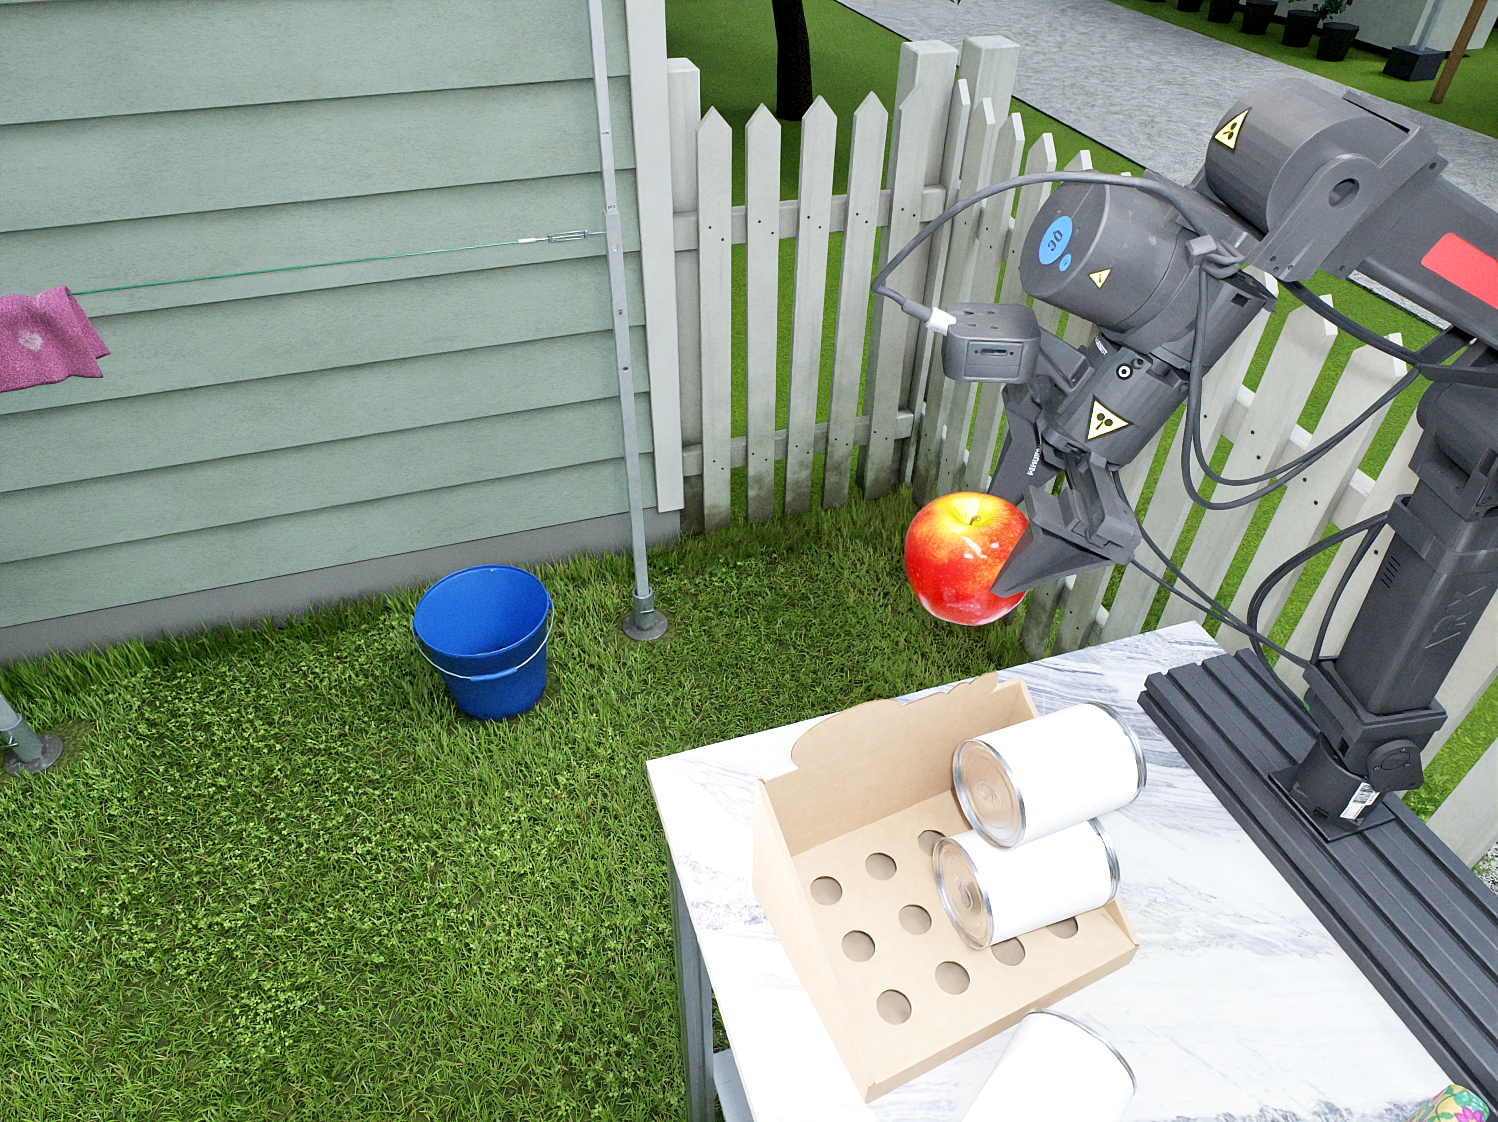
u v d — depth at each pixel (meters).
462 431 2.091
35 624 2.061
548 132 1.752
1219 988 0.723
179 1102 1.468
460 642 2.124
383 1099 1.487
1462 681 1.217
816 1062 0.681
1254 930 0.759
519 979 1.617
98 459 1.876
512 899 1.746
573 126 1.760
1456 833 1.267
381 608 2.293
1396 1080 0.673
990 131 1.907
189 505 1.998
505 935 1.690
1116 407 0.493
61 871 1.766
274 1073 1.514
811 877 0.755
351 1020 1.564
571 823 1.865
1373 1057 0.685
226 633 2.189
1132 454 0.513
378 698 2.086
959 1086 0.669
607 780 1.933
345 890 1.750
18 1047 1.525
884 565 2.438
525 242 1.616
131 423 1.856
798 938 0.696
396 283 1.847
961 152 2.034
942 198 2.098
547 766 1.952
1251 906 0.774
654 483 2.336
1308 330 1.268
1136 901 0.777
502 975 1.624
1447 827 1.278
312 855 1.790
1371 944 0.717
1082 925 0.727
